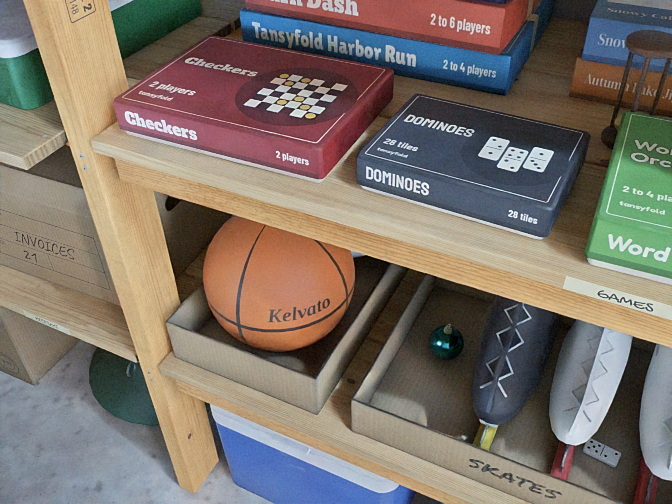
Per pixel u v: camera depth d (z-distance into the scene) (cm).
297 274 95.9
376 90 80.9
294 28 96.3
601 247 61.1
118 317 118.4
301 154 72.2
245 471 130.8
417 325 114.8
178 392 119.2
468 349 110.6
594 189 72.5
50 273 123.5
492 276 67.3
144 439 146.3
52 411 152.4
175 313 107.0
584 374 86.7
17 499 136.2
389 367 108.1
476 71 88.2
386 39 91.1
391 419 93.1
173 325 105.0
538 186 65.7
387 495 113.0
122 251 94.7
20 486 138.3
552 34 103.2
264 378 102.2
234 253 97.4
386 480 109.8
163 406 118.0
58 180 104.8
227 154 77.0
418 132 73.8
